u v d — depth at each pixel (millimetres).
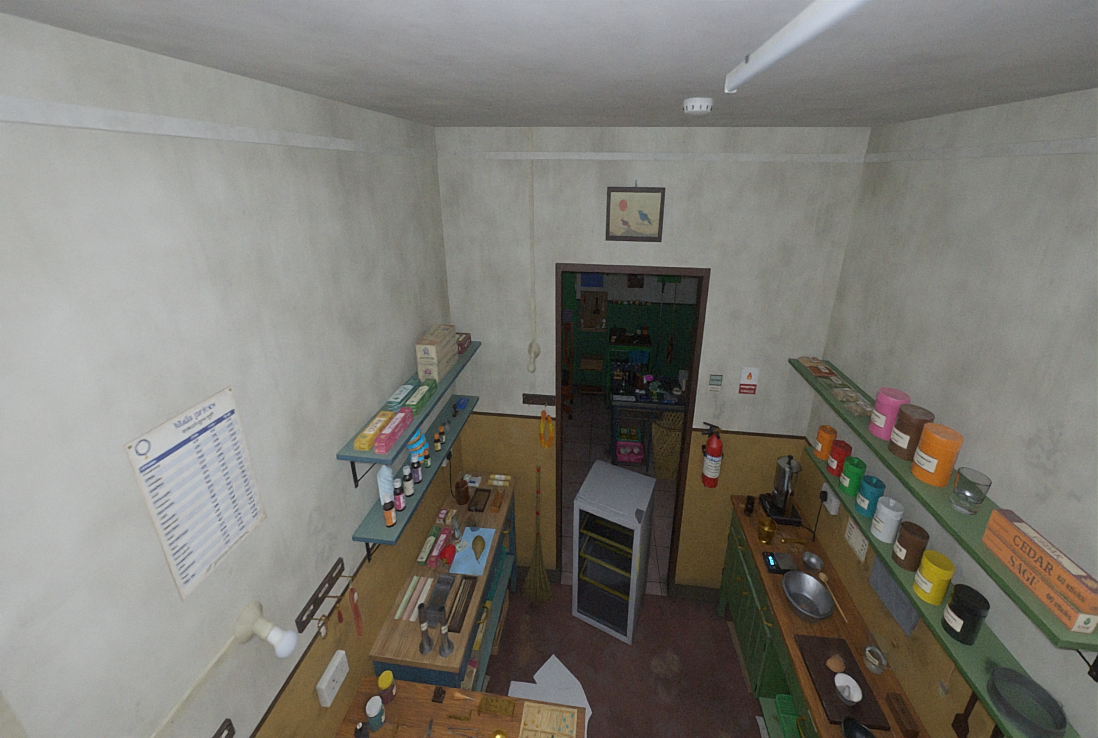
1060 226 1174
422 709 1662
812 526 2462
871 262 2004
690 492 2809
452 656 1791
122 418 842
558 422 2754
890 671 1756
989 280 1385
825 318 2351
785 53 675
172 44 814
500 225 2403
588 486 2762
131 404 857
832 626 1928
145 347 879
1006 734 1093
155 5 619
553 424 2770
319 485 1445
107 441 818
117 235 822
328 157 1430
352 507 1644
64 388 749
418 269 2147
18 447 693
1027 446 1242
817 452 2134
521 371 2676
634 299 5465
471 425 2848
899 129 1843
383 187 1785
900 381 1780
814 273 2283
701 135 2139
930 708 1561
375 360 1772
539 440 2821
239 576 1133
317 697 1475
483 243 2447
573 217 2341
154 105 880
